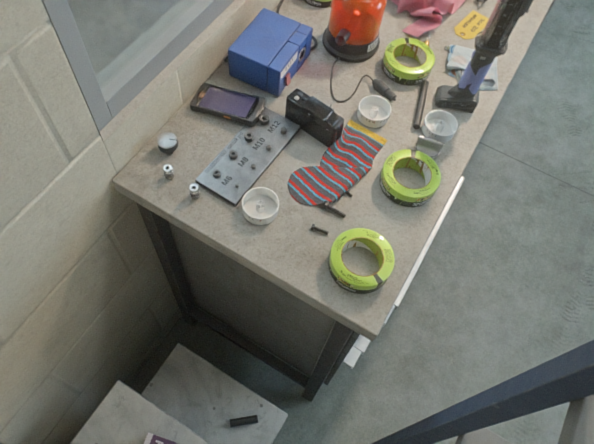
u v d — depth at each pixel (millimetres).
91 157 925
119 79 944
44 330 1074
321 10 1288
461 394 1767
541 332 1891
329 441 1673
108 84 936
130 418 1215
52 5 710
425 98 1141
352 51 1180
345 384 1765
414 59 1218
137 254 1288
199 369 1522
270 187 1021
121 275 1266
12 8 635
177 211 984
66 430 1441
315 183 1028
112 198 1055
